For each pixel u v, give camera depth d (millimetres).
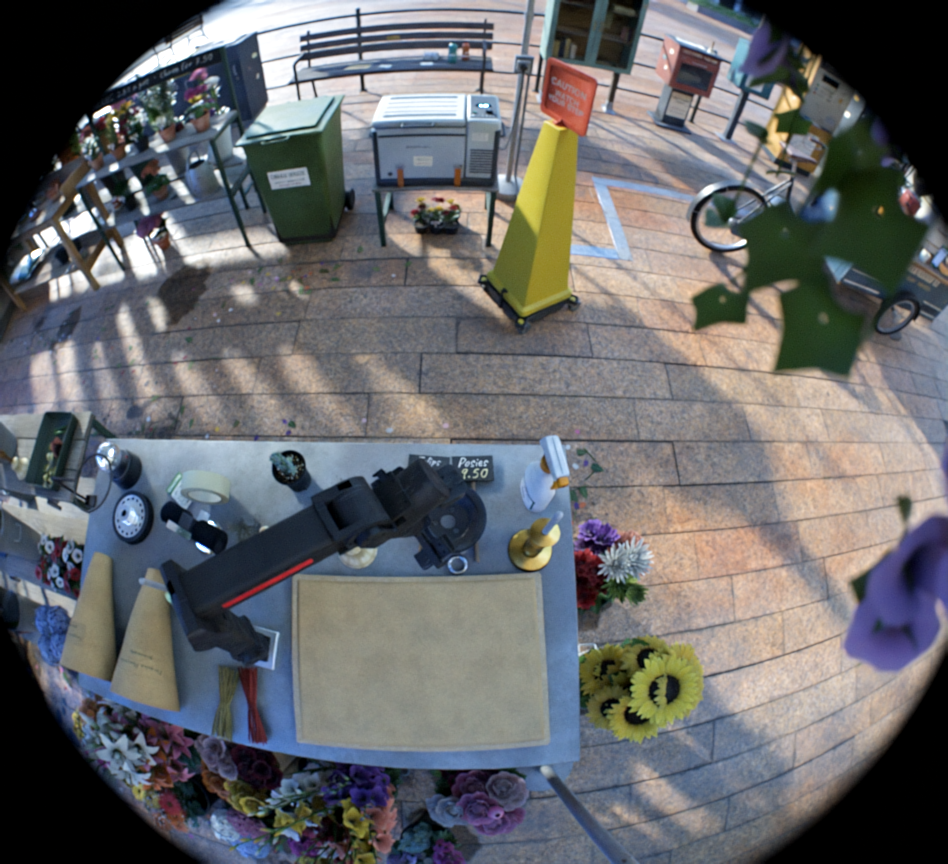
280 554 448
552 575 883
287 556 449
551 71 1218
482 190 2090
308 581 827
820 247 101
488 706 750
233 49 2357
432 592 838
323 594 819
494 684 769
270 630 783
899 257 74
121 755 648
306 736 692
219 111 1922
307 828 691
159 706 589
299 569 476
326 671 755
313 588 822
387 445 977
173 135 1656
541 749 730
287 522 467
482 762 714
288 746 691
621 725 849
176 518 757
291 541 458
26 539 953
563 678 795
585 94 1178
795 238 120
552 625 840
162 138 1627
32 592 1172
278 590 829
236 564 430
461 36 2890
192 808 970
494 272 2160
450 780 989
